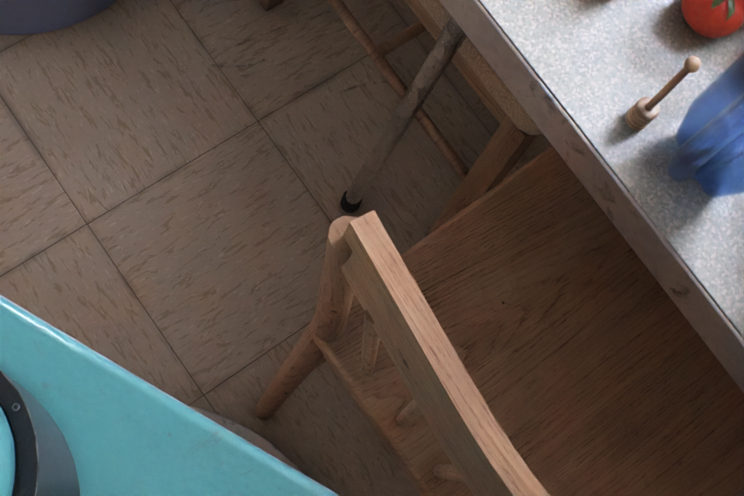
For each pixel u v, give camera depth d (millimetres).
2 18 1557
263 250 1573
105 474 650
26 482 586
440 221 1546
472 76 1266
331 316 941
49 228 1527
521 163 1691
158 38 1648
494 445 645
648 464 1099
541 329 1125
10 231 1516
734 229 866
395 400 1074
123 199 1560
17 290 1492
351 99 1673
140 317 1511
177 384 1491
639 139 876
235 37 1672
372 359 942
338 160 1638
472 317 1116
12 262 1503
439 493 1053
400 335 685
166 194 1573
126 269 1528
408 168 1654
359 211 1618
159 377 1489
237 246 1568
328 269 770
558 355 1119
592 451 1093
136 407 665
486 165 1331
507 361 1107
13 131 1562
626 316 1146
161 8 1665
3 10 1535
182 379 1494
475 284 1127
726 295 846
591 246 1165
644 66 899
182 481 656
